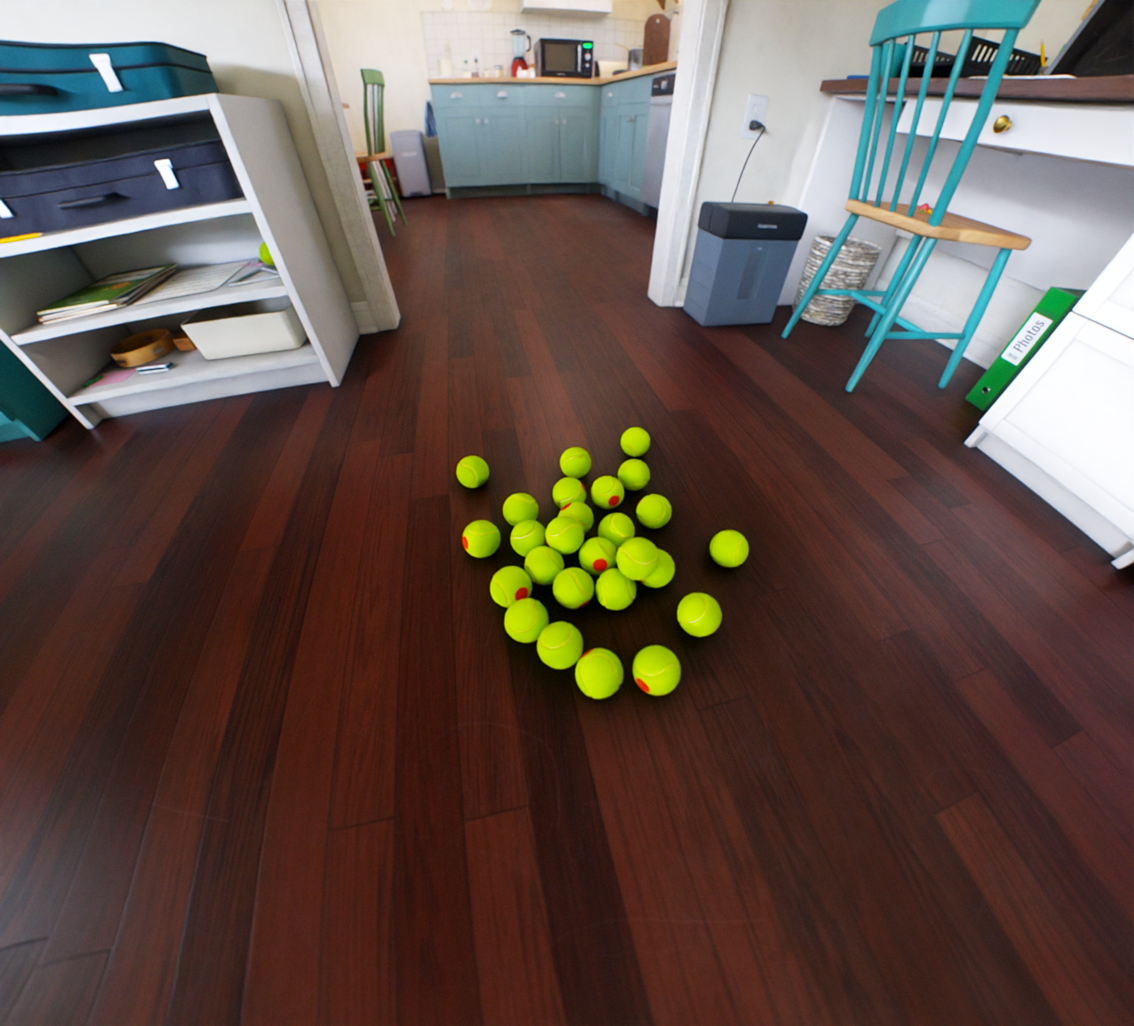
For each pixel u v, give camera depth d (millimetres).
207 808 419
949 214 1000
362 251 1157
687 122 1104
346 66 2940
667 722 514
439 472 841
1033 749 479
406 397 1046
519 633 547
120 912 340
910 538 742
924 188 1319
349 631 588
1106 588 663
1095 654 572
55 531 700
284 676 536
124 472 828
